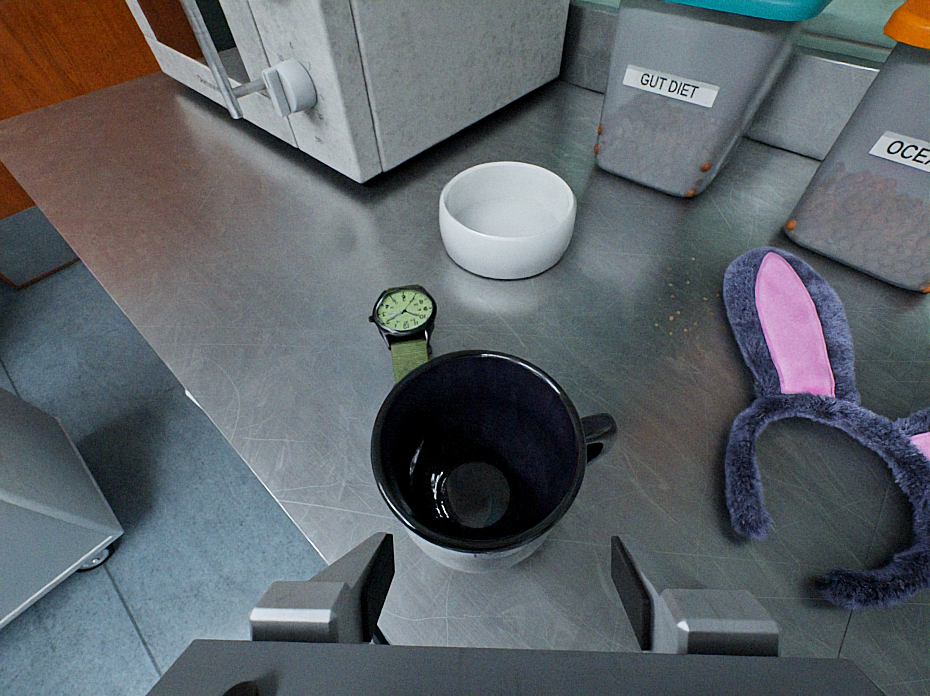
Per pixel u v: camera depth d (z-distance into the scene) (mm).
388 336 254
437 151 491
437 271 366
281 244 393
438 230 401
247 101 485
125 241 401
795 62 427
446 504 237
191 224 415
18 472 815
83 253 391
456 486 243
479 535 226
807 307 312
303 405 288
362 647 83
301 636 92
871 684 72
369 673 78
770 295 319
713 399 284
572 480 158
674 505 242
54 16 1350
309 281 362
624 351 310
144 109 576
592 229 397
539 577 221
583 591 217
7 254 1560
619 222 403
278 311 341
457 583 220
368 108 384
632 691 73
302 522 241
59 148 514
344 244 391
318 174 466
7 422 925
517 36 478
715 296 341
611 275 359
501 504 237
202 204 436
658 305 337
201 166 482
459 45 423
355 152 399
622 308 336
